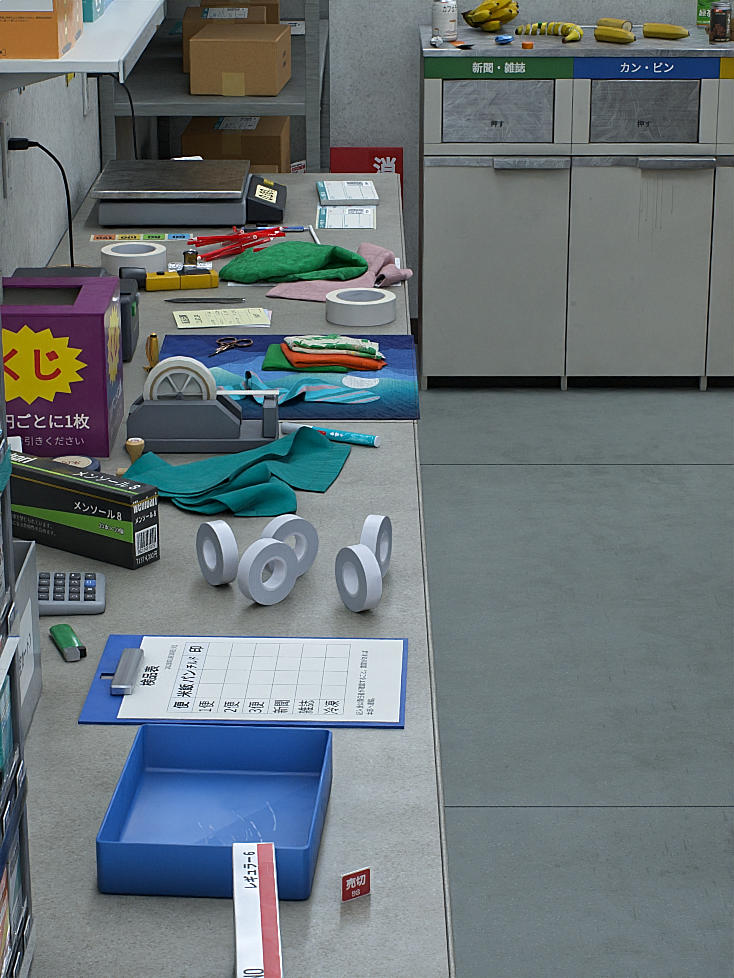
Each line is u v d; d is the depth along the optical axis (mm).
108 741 2252
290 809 2107
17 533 2793
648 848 3714
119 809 2050
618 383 6197
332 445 3121
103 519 2699
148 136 6098
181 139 5794
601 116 5923
